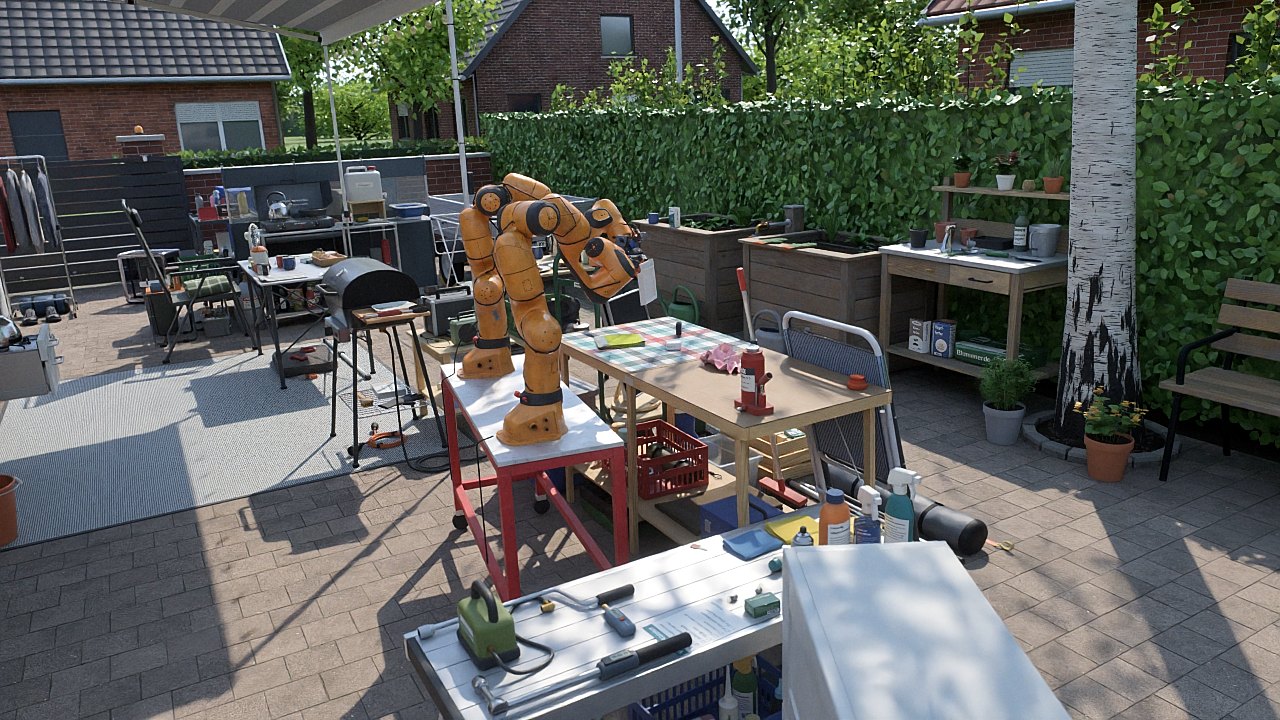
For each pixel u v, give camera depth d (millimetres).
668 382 3104
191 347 7059
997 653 1520
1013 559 3352
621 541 2775
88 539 3804
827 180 6463
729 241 6578
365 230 8299
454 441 3656
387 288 4393
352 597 3260
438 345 4777
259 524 3886
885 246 5263
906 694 1423
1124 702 2543
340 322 4539
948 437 4585
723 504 3190
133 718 2636
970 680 1452
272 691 2737
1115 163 4018
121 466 4608
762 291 6041
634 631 2072
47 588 3408
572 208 2716
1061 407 4405
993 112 5234
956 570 1792
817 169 6628
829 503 2201
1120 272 4123
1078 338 4263
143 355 6867
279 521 3907
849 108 6296
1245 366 4206
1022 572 3258
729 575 2324
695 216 7614
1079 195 4135
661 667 1953
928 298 5669
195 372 6322
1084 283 4195
